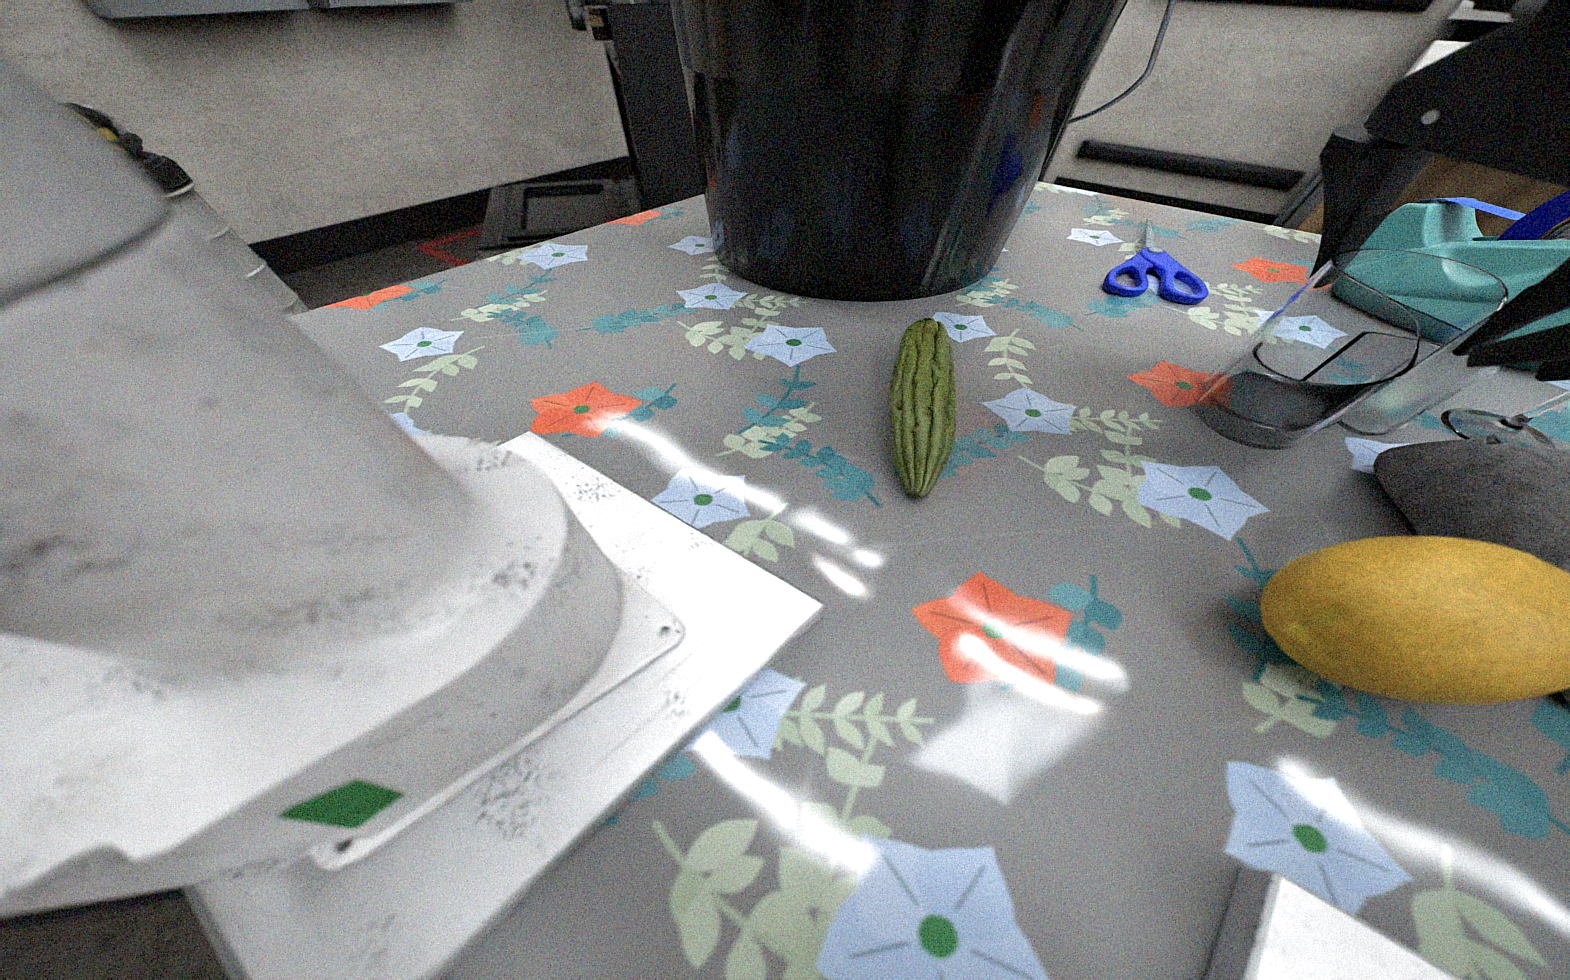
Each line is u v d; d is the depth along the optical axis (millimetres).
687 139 1495
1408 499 259
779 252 399
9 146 55
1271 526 263
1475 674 160
